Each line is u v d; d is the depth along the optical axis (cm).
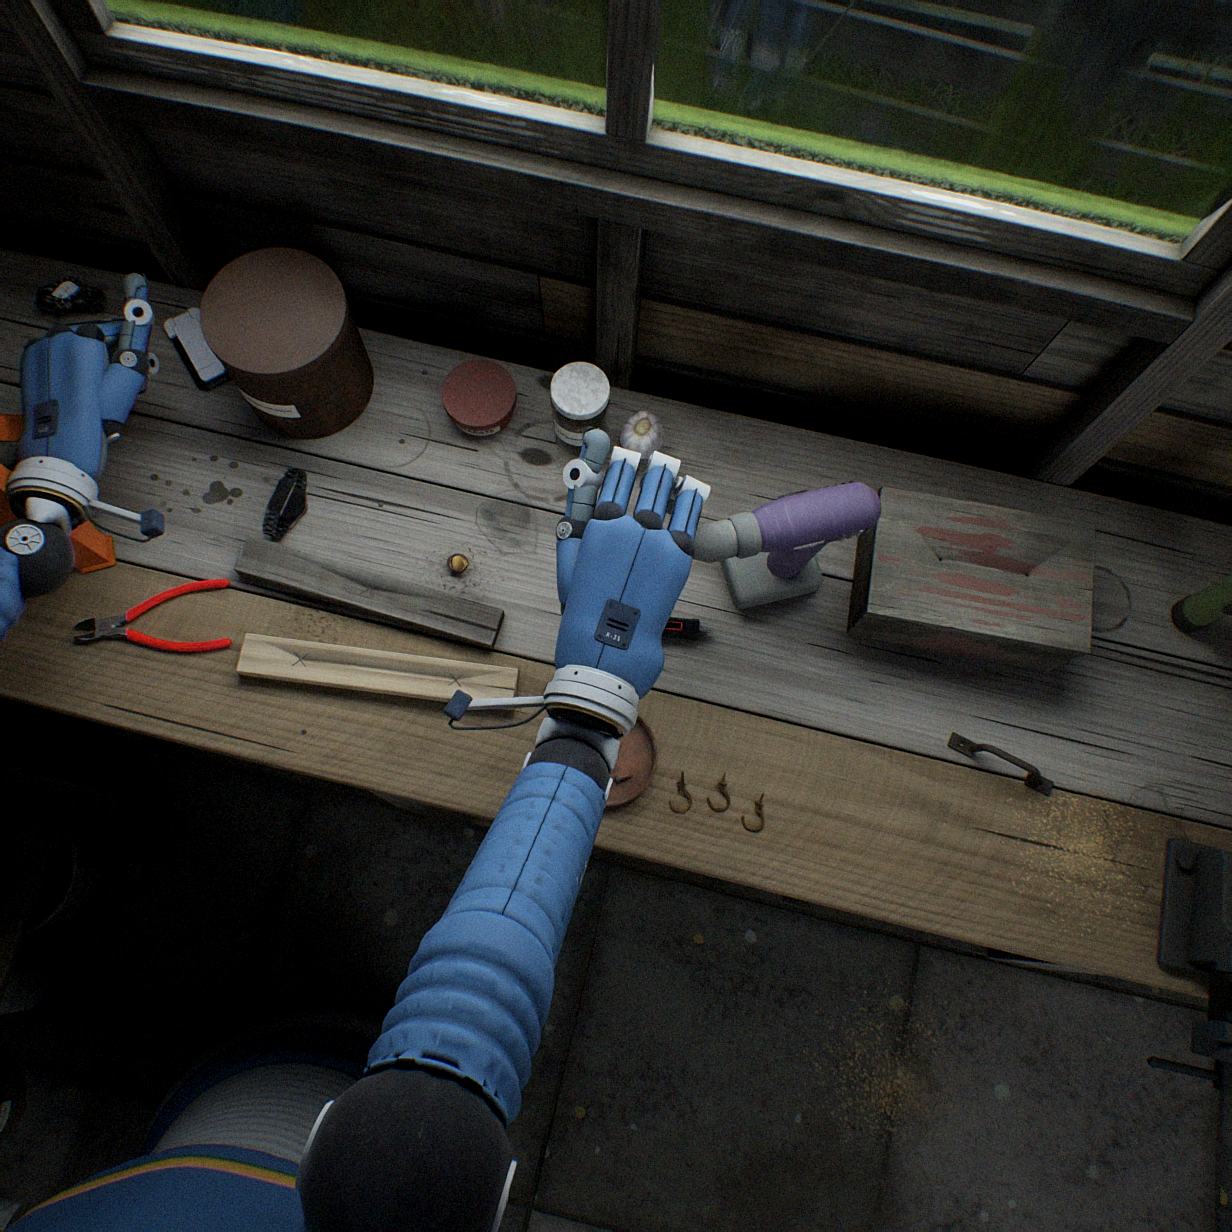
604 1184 179.3
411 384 130.4
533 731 117.2
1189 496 132.3
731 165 93.1
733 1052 186.3
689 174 95.5
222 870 194.0
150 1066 183.3
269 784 199.0
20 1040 184.0
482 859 72.5
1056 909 112.6
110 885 192.7
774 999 189.2
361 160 101.3
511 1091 56.4
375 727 117.0
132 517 106.8
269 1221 108.3
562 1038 186.4
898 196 91.9
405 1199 48.1
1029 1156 181.9
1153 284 94.2
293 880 193.7
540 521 125.1
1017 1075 186.0
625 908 193.4
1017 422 126.7
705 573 123.5
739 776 116.2
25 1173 177.5
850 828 114.7
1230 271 88.9
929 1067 186.2
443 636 120.6
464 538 124.2
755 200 96.8
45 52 96.5
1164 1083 185.9
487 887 67.7
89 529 120.8
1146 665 121.2
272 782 199.1
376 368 131.0
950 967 191.5
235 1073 161.4
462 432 128.6
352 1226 48.1
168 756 200.2
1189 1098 185.2
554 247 115.4
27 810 161.9
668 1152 181.1
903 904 112.4
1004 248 94.7
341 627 120.5
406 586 120.0
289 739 116.4
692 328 123.3
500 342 137.4
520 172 97.4
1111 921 112.3
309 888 193.4
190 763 199.9
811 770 116.6
